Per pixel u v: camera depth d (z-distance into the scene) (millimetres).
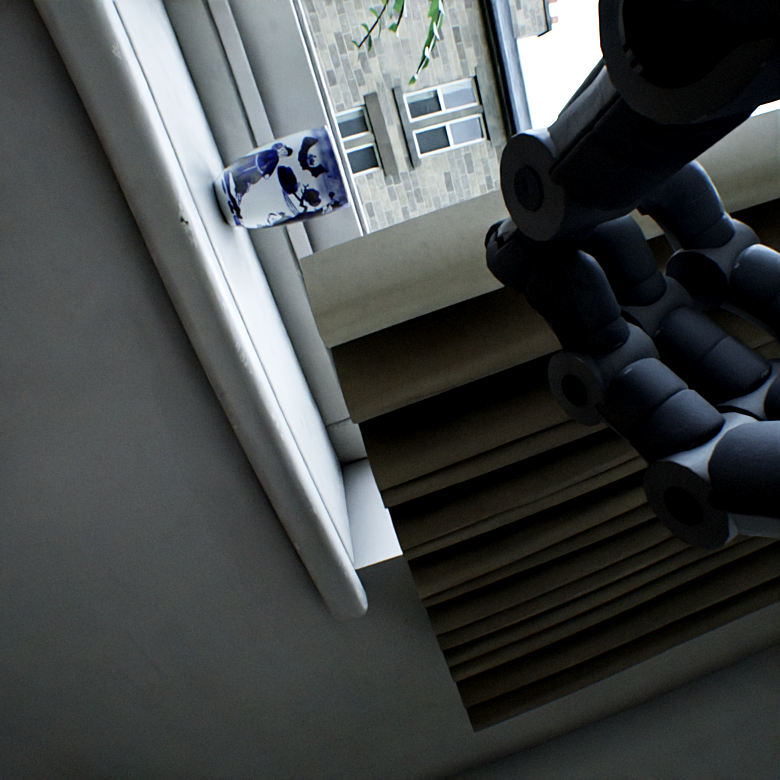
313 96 376
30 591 331
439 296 184
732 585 312
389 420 227
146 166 216
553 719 538
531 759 547
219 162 352
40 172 230
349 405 192
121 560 335
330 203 312
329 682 431
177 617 366
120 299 264
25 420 280
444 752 523
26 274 248
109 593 345
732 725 517
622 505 251
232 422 279
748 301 91
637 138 55
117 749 422
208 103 351
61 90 218
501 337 200
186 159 253
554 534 248
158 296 267
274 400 291
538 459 237
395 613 406
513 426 217
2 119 218
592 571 270
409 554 230
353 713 458
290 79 367
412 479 216
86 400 283
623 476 240
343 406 478
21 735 391
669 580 293
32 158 227
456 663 276
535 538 247
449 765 539
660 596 317
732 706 533
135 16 232
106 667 376
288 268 415
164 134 223
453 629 267
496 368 203
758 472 60
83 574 334
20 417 279
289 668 413
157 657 381
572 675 322
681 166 59
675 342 91
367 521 423
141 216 225
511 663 307
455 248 186
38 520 309
